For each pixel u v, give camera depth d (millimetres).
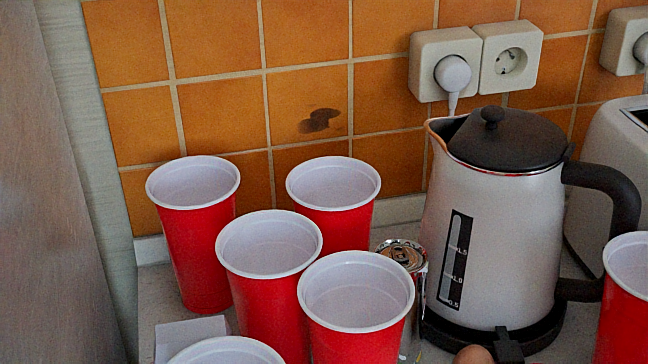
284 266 698
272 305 620
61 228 583
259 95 785
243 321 649
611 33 830
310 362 708
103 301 744
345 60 786
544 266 679
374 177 720
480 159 627
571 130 915
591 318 758
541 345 714
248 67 764
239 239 666
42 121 571
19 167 475
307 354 689
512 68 814
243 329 658
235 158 823
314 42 765
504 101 866
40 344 460
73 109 750
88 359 615
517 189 626
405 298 588
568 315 763
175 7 710
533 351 713
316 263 603
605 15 830
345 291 632
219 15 725
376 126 842
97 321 689
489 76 795
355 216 688
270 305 620
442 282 702
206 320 599
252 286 607
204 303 769
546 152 630
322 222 688
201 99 772
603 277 683
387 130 850
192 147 802
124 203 828
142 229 847
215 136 801
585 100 892
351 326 654
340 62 786
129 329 936
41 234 509
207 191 775
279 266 699
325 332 557
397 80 815
